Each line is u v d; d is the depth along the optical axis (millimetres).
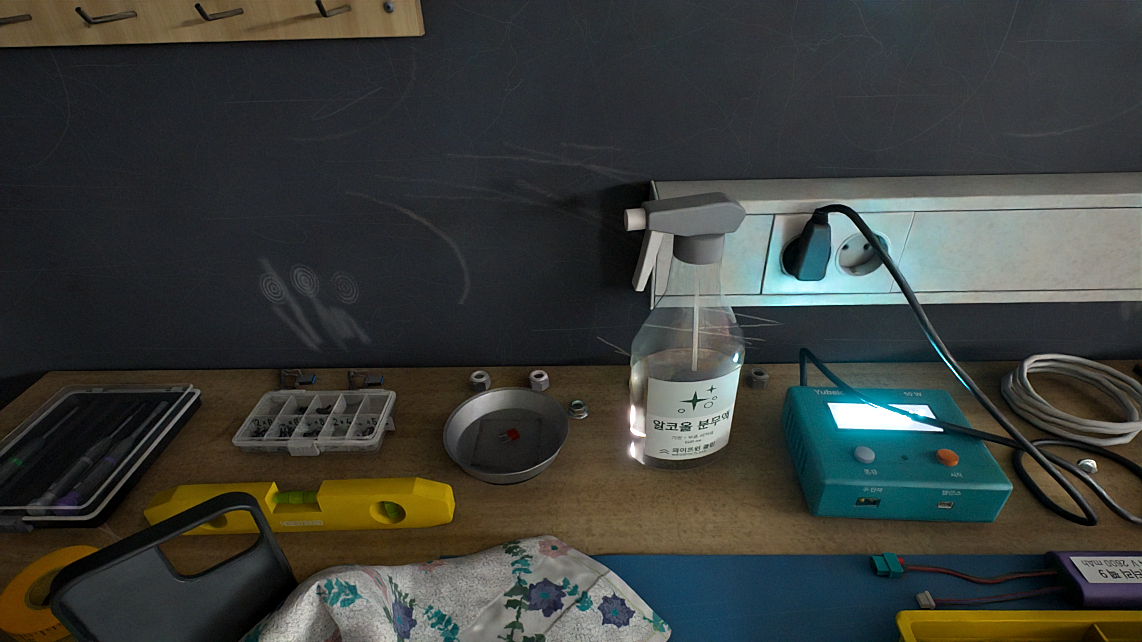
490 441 515
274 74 469
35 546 449
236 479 500
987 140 489
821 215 455
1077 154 494
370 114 485
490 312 593
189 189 525
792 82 466
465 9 441
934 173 505
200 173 516
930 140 490
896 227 476
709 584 406
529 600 371
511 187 519
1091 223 473
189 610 289
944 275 501
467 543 441
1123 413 538
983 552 423
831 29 445
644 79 467
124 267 571
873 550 427
